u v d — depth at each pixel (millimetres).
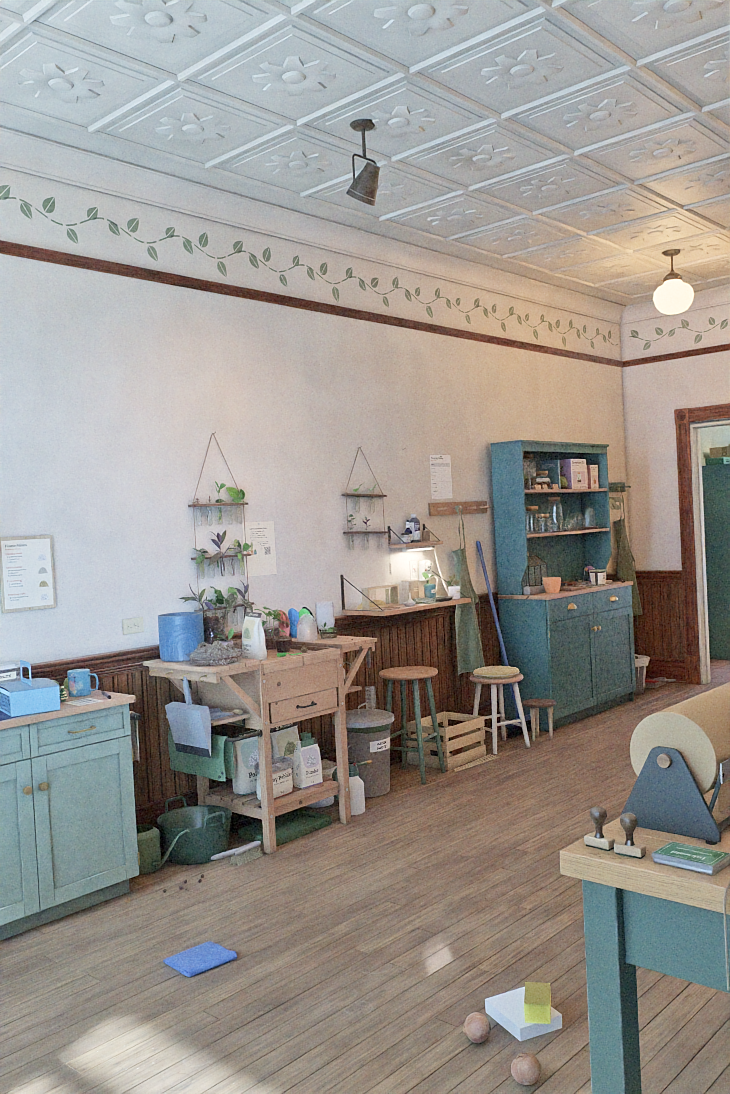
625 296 7342
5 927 3431
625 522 7910
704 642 7635
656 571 7778
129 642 4315
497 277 6485
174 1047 2650
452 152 4285
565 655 6340
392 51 3341
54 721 3525
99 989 3011
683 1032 2593
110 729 3709
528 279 6668
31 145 3935
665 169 4652
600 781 5033
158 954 3240
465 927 3328
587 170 4610
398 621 5683
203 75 3451
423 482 5924
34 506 3984
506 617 6398
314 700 4400
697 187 4904
